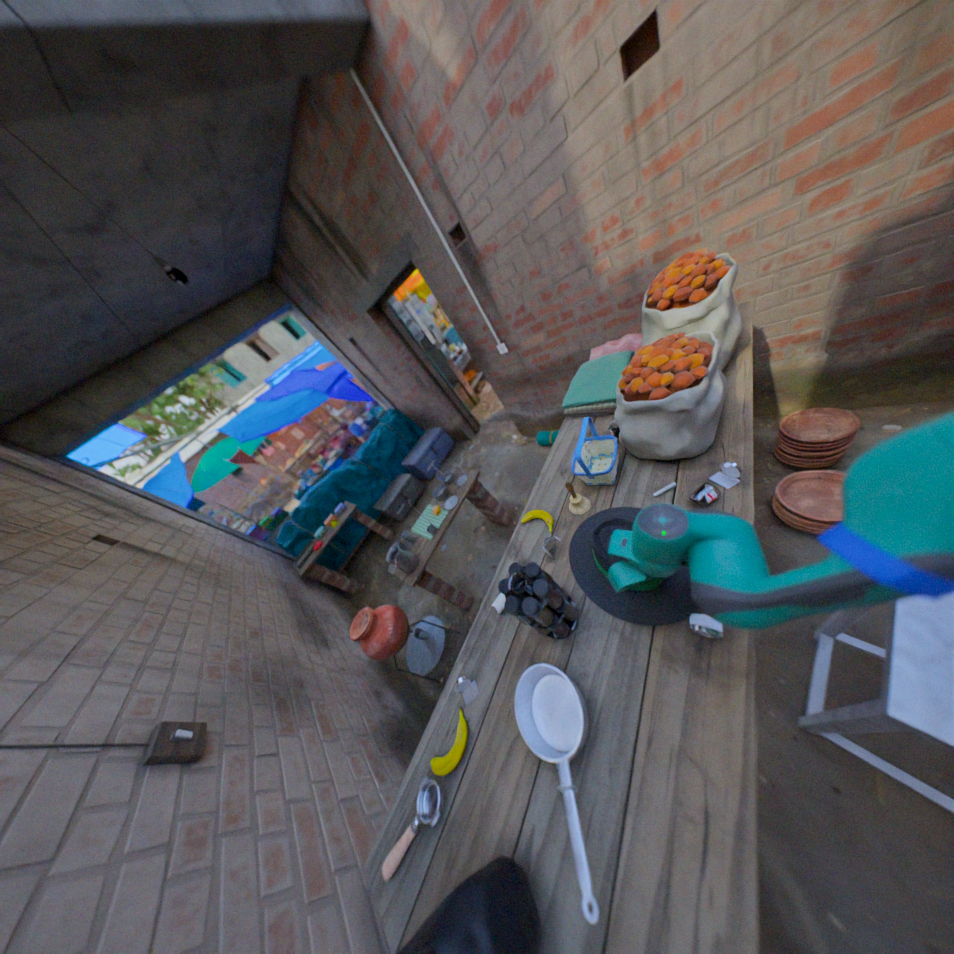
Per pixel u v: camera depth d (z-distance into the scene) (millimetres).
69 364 1928
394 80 1295
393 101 1355
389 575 2921
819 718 766
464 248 1769
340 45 1169
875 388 1365
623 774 513
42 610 863
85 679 741
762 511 1416
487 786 615
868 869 755
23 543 1091
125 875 476
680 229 1243
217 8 829
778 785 909
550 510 1028
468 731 707
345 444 5455
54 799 512
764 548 1317
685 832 438
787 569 1226
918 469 227
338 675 1457
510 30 1033
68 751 587
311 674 1334
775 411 1673
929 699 450
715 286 859
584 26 957
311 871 622
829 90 850
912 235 981
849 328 1243
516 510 2460
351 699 1324
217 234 1939
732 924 373
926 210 932
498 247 1669
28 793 504
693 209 1178
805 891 782
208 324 2685
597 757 546
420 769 714
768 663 1085
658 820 459
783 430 1356
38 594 908
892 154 884
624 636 648
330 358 4948
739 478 727
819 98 867
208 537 2389
